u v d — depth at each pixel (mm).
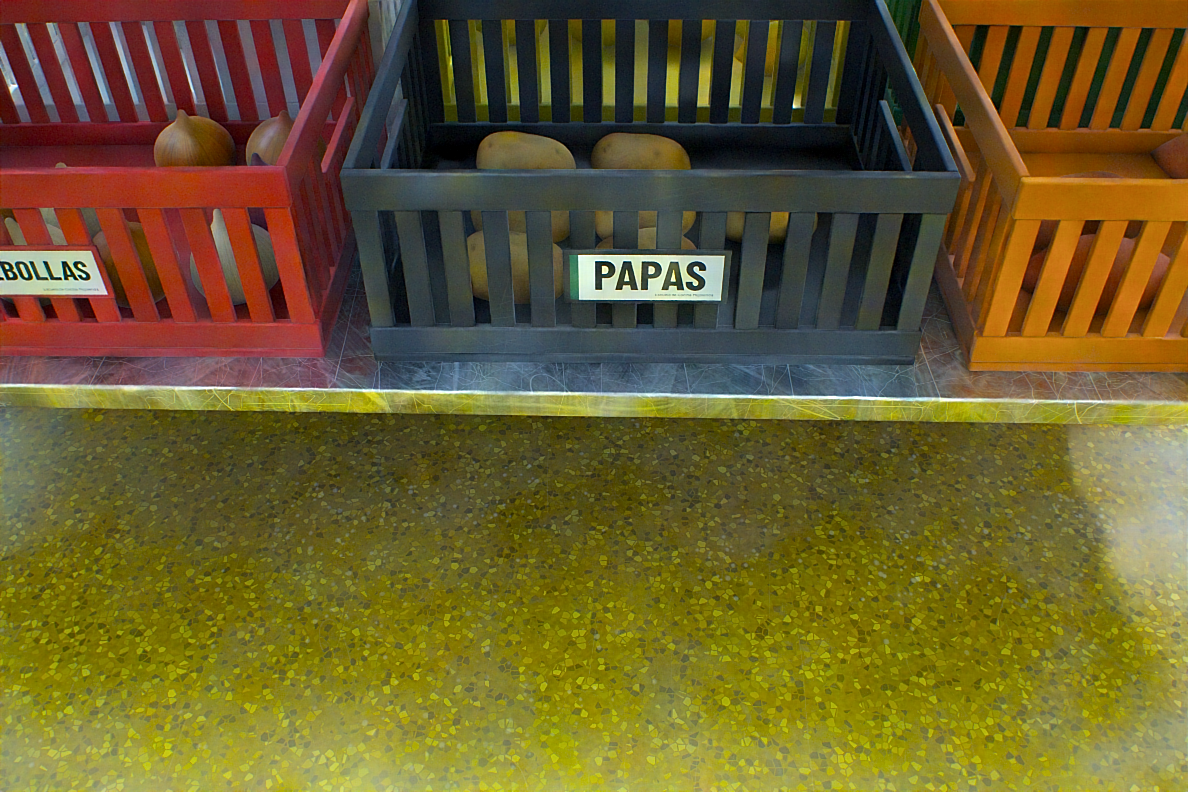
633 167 962
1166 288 774
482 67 1193
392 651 933
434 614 962
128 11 981
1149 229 740
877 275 780
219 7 977
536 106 1037
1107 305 838
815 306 877
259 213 909
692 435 1123
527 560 1005
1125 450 1100
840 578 986
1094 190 719
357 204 747
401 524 1038
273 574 995
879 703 891
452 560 1006
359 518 1044
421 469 1091
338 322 884
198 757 861
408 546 1018
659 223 754
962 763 851
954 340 860
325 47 1004
